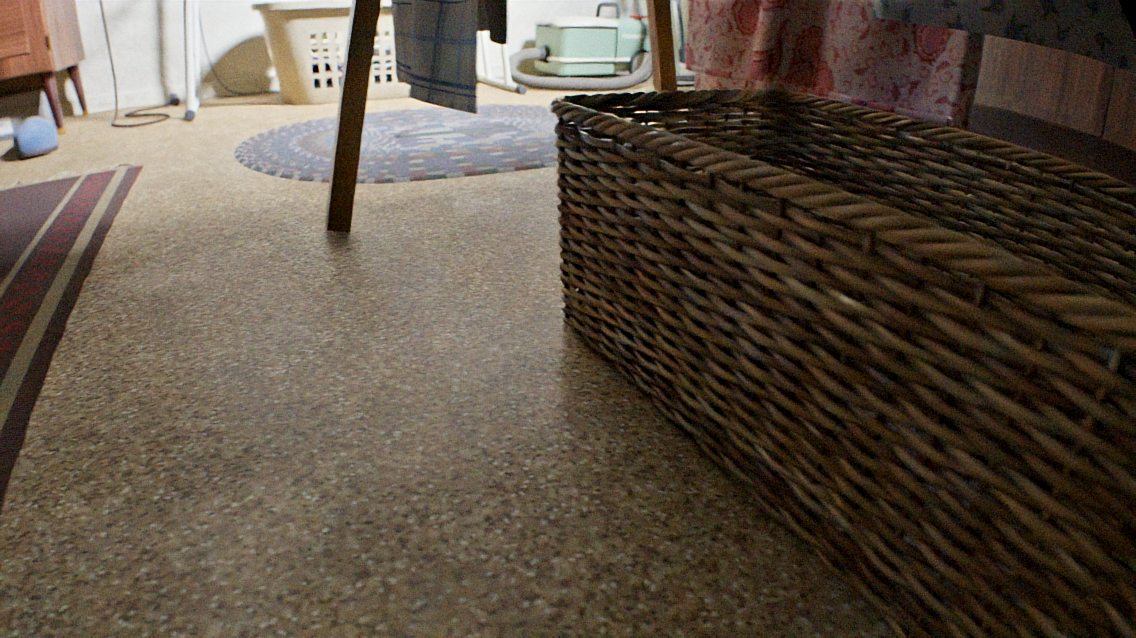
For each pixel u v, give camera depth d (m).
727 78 0.680
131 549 0.279
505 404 0.395
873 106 0.483
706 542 0.295
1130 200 0.288
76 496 0.308
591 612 0.260
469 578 0.275
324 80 1.539
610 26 1.969
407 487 0.326
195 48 1.580
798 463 0.280
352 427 0.371
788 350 0.265
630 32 2.014
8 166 1.046
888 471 0.231
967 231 0.394
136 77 1.642
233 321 0.490
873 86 0.479
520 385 0.415
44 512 0.295
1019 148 0.350
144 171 0.952
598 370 0.434
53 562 0.267
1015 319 0.169
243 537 0.291
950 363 0.192
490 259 0.618
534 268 0.599
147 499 0.310
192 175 0.919
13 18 1.148
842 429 0.248
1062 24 0.273
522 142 1.122
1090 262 0.318
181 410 0.381
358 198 0.802
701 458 0.351
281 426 0.370
